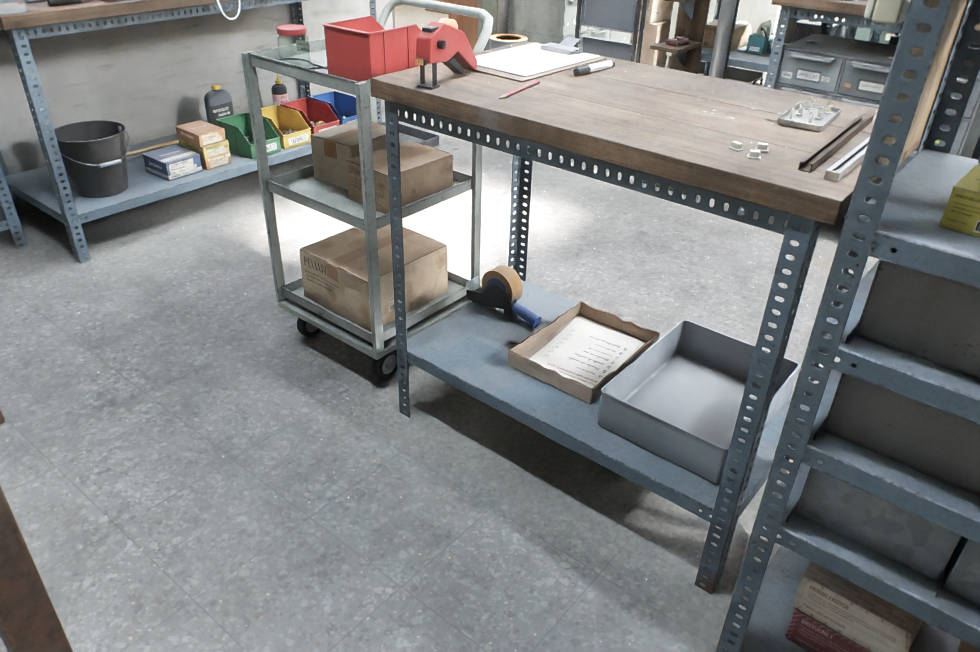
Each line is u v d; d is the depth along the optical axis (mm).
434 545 1678
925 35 821
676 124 1379
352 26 1829
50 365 2219
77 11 2427
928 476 1072
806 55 2833
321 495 1800
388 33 1732
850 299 990
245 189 3397
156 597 1544
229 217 3136
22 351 2276
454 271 2781
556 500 1805
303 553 1650
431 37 1486
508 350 1874
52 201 2786
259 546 1664
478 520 1745
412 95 1547
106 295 2570
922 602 1104
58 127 2795
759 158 1224
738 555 1676
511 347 1966
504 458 1926
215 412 2054
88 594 1546
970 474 1034
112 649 1442
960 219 934
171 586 1568
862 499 1156
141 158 3193
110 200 2808
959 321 962
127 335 2365
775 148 1277
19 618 805
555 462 1918
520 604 1552
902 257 930
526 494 1820
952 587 1111
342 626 1497
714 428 1702
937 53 1045
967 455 1026
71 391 2116
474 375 1856
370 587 1578
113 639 1460
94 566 1607
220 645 1455
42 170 3047
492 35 4929
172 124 3463
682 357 1942
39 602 817
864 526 1172
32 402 2071
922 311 986
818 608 1337
